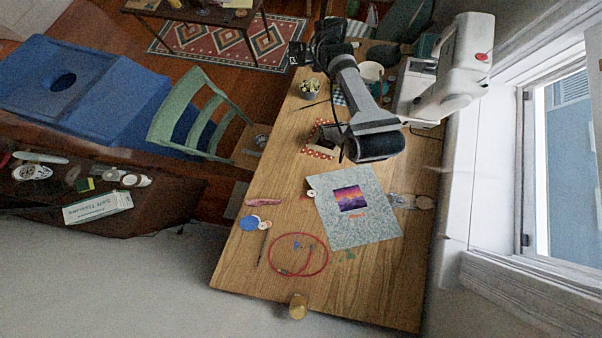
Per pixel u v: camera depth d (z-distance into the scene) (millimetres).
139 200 833
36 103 666
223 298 565
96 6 1908
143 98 787
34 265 552
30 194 759
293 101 751
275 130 717
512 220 531
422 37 759
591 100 386
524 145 573
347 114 733
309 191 608
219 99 757
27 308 407
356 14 1837
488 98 627
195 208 1252
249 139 1016
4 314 384
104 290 504
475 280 441
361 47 823
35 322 379
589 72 403
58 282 502
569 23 434
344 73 327
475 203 533
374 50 789
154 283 574
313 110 739
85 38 1793
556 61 532
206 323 459
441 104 499
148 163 1447
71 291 479
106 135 726
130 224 805
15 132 1527
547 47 489
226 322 474
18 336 346
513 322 363
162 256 753
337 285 573
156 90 813
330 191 650
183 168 1434
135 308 463
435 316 533
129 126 777
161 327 423
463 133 593
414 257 593
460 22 506
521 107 613
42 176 828
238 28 1244
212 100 729
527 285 347
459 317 467
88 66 708
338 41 367
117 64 673
